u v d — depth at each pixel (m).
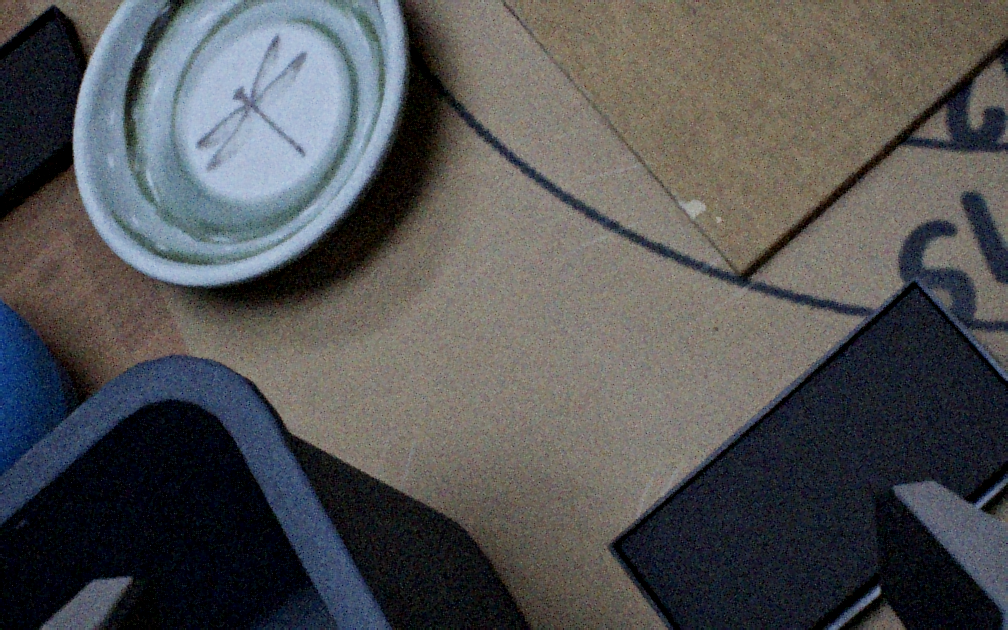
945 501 0.134
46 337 0.410
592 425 0.338
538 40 0.363
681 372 0.333
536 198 0.358
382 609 0.239
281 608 0.352
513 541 0.340
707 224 0.334
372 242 0.374
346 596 0.240
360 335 0.369
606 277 0.346
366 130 0.368
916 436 0.301
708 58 0.343
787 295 0.327
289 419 0.371
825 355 0.311
